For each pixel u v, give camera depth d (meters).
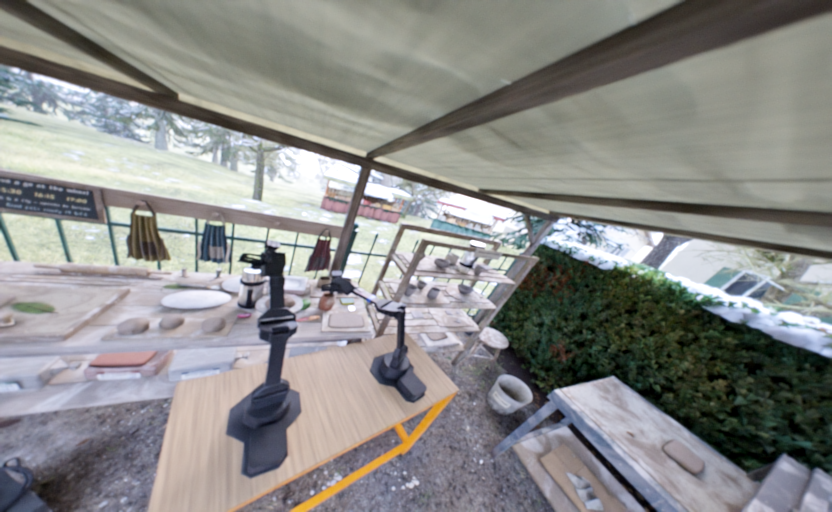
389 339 1.297
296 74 0.483
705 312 1.372
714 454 1.084
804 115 0.263
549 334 2.152
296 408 0.805
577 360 1.900
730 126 0.313
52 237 2.454
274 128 1.189
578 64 0.259
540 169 0.738
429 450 1.412
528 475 1.424
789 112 0.264
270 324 0.685
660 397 1.589
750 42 0.210
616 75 0.242
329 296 1.372
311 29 0.324
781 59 0.215
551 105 0.390
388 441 1.401
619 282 1.762
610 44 0.232
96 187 1.020
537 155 0.621
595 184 0.751
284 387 0.736
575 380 1.899
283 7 0.292
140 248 1.177
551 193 1.219
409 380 1.004
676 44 0.192
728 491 0.917
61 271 1.075
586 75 0.252
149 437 1.134
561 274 2.264
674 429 1.171
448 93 0.437
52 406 0.995
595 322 1.819
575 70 0.261
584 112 0.380
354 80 0.453
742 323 1.242
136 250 1.165
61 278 1.042
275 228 1.361
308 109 0.732
